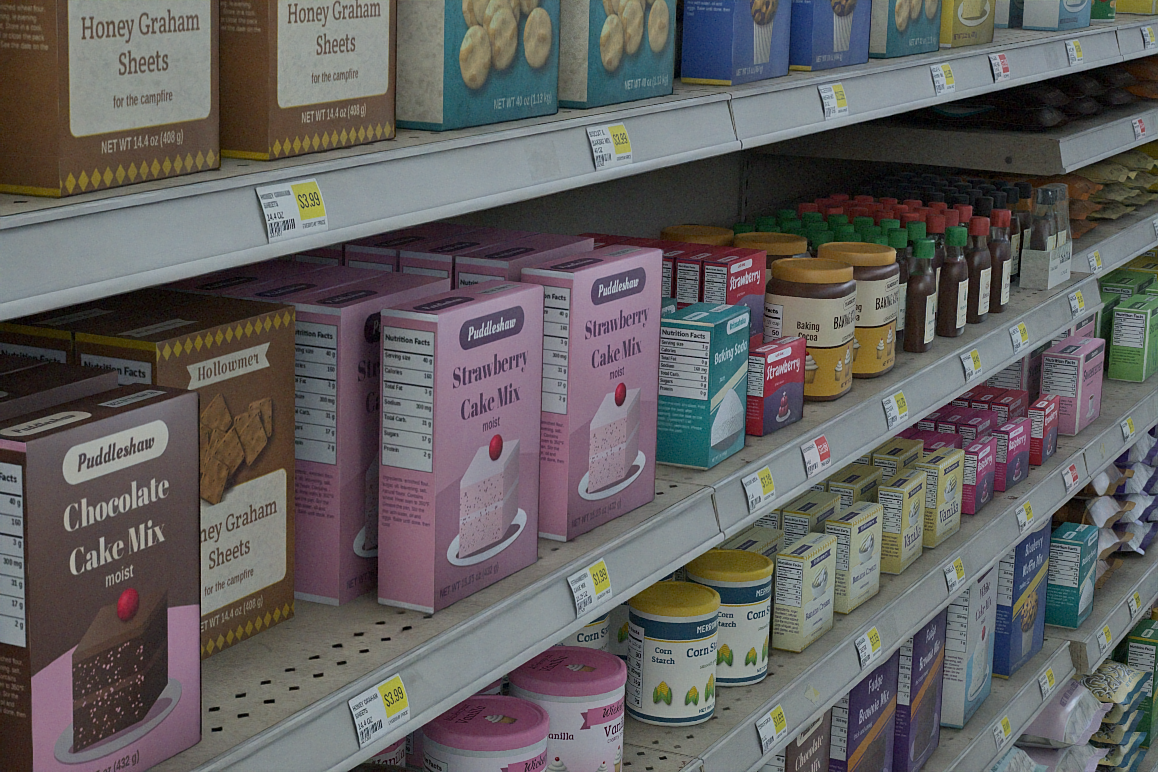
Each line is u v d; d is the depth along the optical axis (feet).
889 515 7.670
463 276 5.387
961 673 8.609
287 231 3.912
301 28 4.080
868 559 7.366
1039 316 8.630
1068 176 10.454
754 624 6.556
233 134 4.048
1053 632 9.829
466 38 4.626
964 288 7.956
